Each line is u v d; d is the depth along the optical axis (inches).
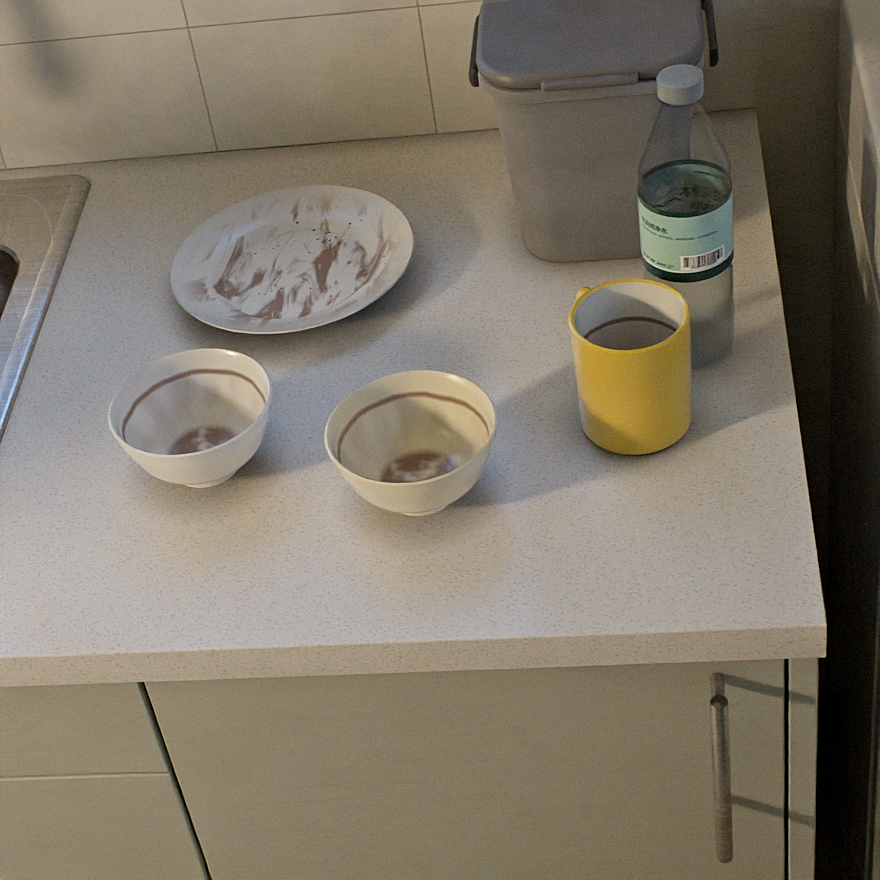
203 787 52.93
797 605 44.77
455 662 46.09
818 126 62.19
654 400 48.20
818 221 64.74
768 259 55.35
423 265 57.69
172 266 58.11
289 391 53.90
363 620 46.49
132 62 62.48
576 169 54.01
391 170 62.09
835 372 65.71
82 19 61.53
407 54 61.44
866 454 56.92
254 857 55.02
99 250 60.99
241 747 51.56
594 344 47.51
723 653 45.09
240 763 52.05
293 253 58.88
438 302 56.12
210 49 61.91
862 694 62.39
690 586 45.75
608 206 54.91
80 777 53.10
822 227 64.89
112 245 61.10
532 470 49.80
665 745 50.04
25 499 51.95
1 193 64.44
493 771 51.38
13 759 52.76
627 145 53.27
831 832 79.25
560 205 55.01
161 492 51.33
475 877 54.81
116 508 51.10
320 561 48.33
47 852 55.70
